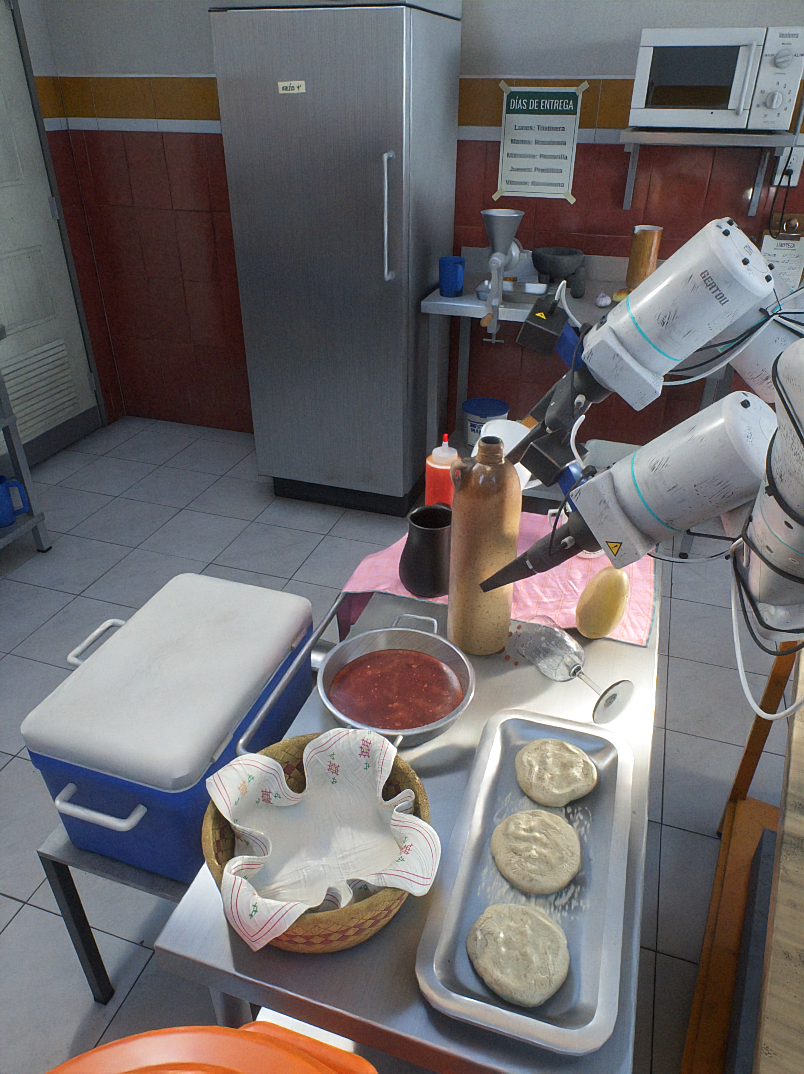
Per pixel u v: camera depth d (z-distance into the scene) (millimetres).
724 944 1395
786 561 603
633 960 662
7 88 2975
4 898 1624
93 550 2837
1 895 1631
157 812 1064
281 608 1311
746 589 743
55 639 2382
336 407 2807
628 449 2952
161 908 1607
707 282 763
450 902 686
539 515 1340
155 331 3681
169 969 685
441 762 855
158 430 3822
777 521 562
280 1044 481
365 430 2816
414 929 685
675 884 1662
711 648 2362
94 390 3746
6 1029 1400
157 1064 460
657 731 2056
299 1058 468
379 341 2621
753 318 843
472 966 656
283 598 1337
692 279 771
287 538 2920
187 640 1235
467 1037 608
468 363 3207
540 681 972
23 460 2639
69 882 1264
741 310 781
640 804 806
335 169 2380
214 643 1228
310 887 713
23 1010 1428
